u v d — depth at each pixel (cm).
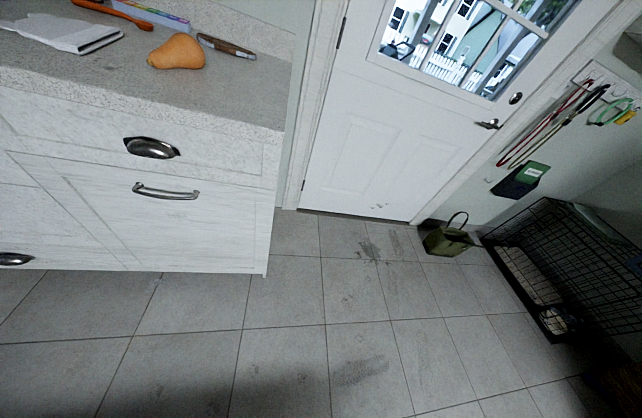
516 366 122.7
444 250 153.9
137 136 42.9
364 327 109.1
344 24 72.7
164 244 73.6
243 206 63.0
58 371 67.7
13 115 37.4
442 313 130.6
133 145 41.6
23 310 74.1
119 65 39.5
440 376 105.1
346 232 150.3
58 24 39.6
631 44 89.6
